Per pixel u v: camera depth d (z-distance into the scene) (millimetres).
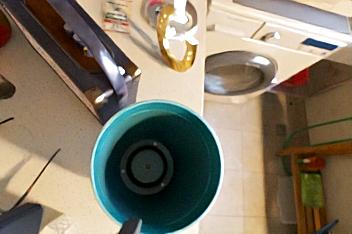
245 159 1467
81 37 237
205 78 1213
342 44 802
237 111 1562
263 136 1556
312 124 1524
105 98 282
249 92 1204
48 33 283
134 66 300
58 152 389
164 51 481
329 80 1440
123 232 77
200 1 582
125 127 340
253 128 1554
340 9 750
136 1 529
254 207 1384
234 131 1508
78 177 386
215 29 738
